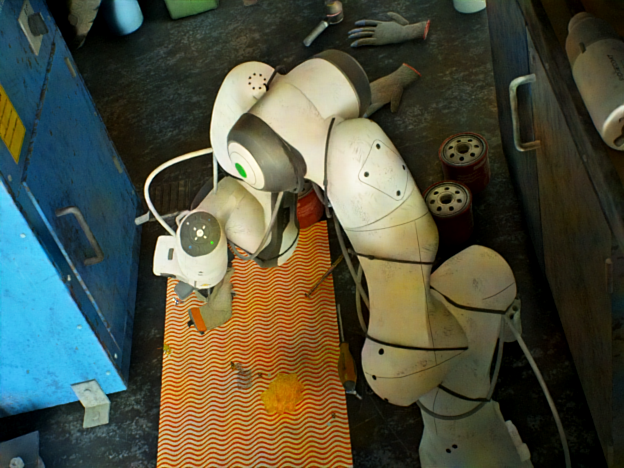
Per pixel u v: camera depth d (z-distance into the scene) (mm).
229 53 2434
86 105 1813
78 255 1599
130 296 1841
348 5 2447
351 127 1125
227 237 1550
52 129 1598
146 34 2604
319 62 1195
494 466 1354
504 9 1467
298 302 1788
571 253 1301
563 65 1088
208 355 1754
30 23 1585
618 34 1146
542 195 1470
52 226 1511
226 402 1670
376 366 1183
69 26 1858
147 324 1850
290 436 1587
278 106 1148
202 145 2198
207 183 1542
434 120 2050
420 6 2360
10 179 1393
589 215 1107
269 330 1758
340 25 2393
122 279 1814
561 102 1112
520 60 1408
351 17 2405
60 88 1678
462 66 2153
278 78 1242
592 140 993
